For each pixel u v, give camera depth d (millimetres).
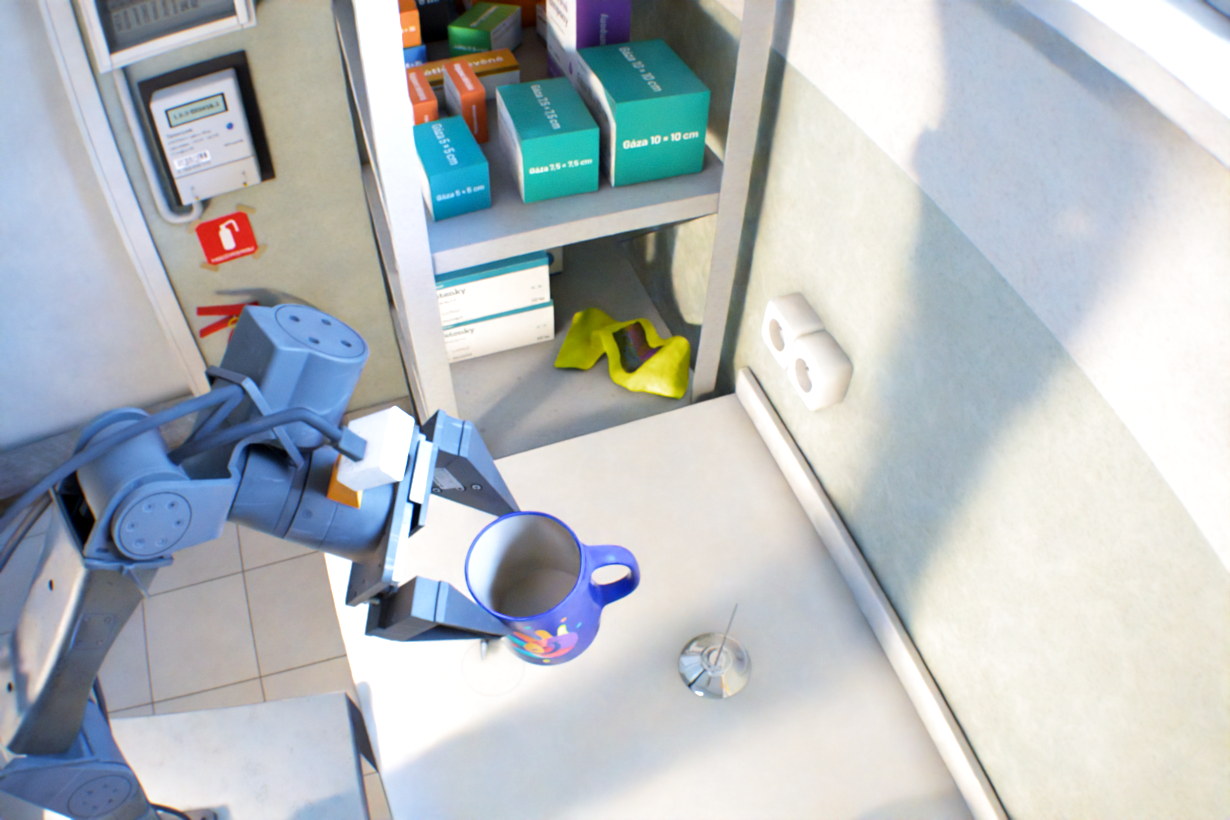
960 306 689
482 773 846
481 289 1172
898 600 919
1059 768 670
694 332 1327
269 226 1674
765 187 970
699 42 1012
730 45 938
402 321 1322
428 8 1124
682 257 1287
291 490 445
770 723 892
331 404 431
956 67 595
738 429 1154
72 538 365
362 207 1736
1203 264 425
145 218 1522
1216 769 470
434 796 826
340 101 1523
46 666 375
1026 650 700
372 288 1916
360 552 474
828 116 796
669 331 1323
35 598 389
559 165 885
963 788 821
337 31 1362
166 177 1477
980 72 570
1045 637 669
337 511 458
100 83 1263
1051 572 647
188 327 1764
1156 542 518
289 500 445
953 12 573
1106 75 453
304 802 796
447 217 890
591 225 905
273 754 828
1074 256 539
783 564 1022
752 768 858
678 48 1076
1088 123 484
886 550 922
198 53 1316
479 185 876
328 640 1864
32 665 382
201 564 1967
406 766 846
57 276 1648
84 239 1617
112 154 1371
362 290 1909
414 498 480
